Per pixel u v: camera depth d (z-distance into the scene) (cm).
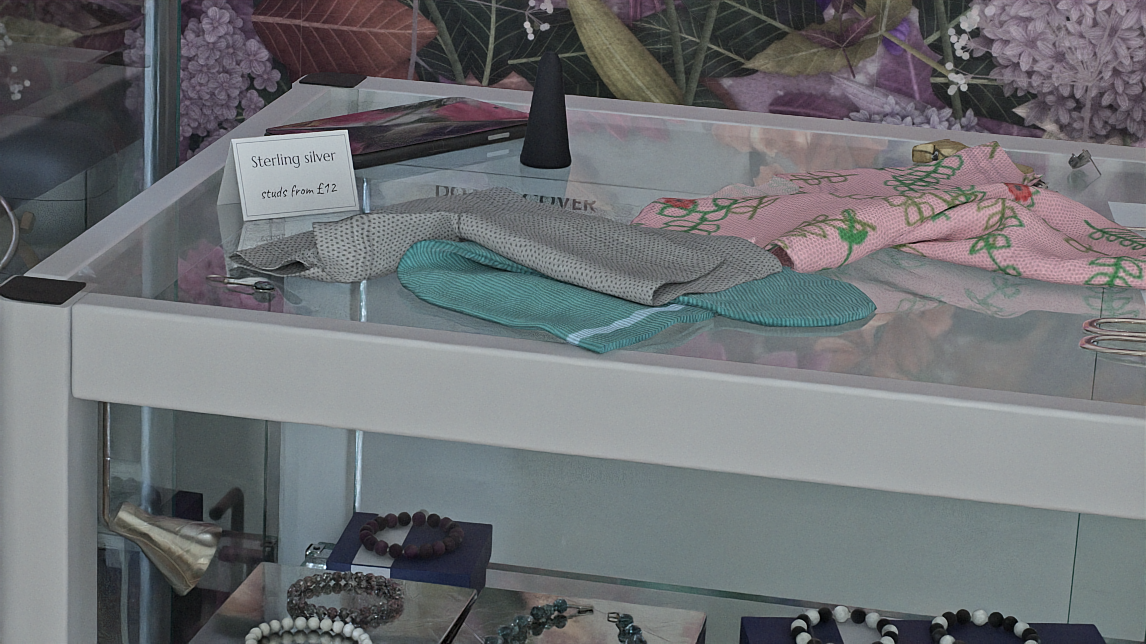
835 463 121.0
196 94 259.2
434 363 123.3
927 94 250.1
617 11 251.8
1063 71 247.9
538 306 127.7
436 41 254.8
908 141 164.4
